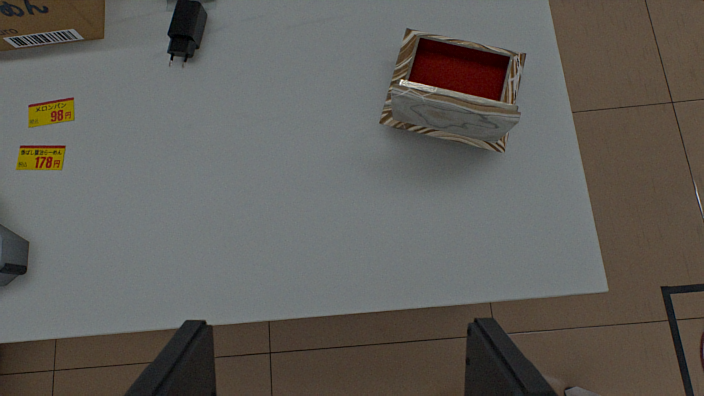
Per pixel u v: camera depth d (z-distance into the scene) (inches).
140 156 22.12
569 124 21.20
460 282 19.89
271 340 48.53
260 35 23.22
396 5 23.14
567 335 46.88
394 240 20.48
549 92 21.61
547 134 21.15
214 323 20.14
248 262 20.65
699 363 45.56
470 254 20.14
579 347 46.56
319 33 23.05
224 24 23.49
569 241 20.01
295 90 22.42
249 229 20.99
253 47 23.09
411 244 20.39
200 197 21.47
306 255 20.56
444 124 18.31
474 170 20.98
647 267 47.91
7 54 23.87
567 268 19.76
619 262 48.19
